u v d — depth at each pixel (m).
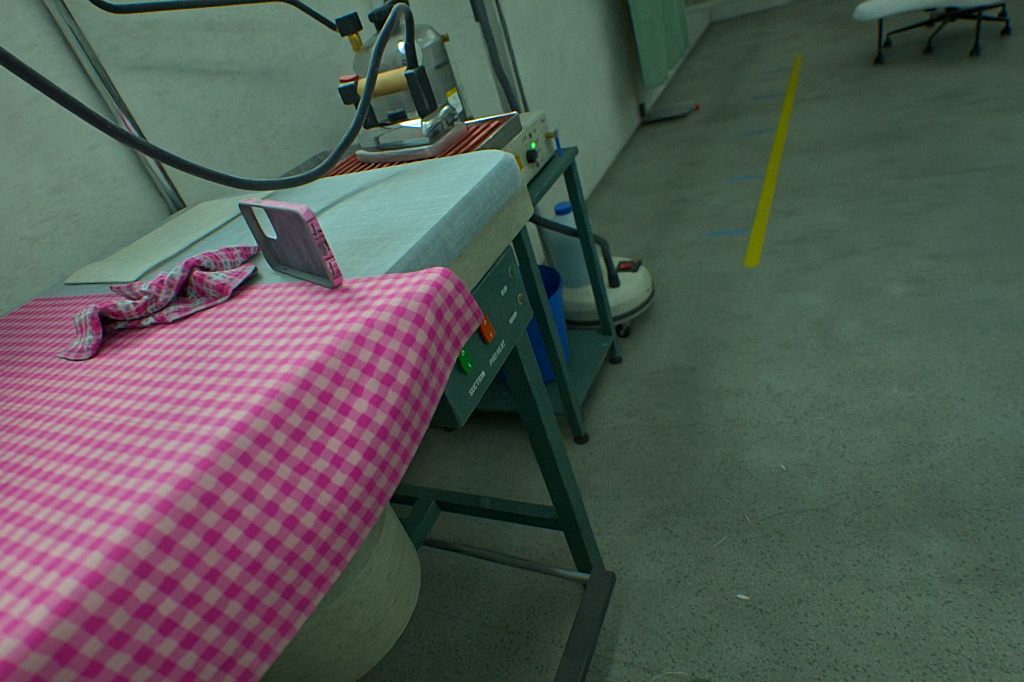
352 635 0.872
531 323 1.565
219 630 0.398
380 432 0.482
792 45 4.150
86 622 0.344
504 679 1.168
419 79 0.979
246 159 1.309
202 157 1.220
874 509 1.231
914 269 1.814
